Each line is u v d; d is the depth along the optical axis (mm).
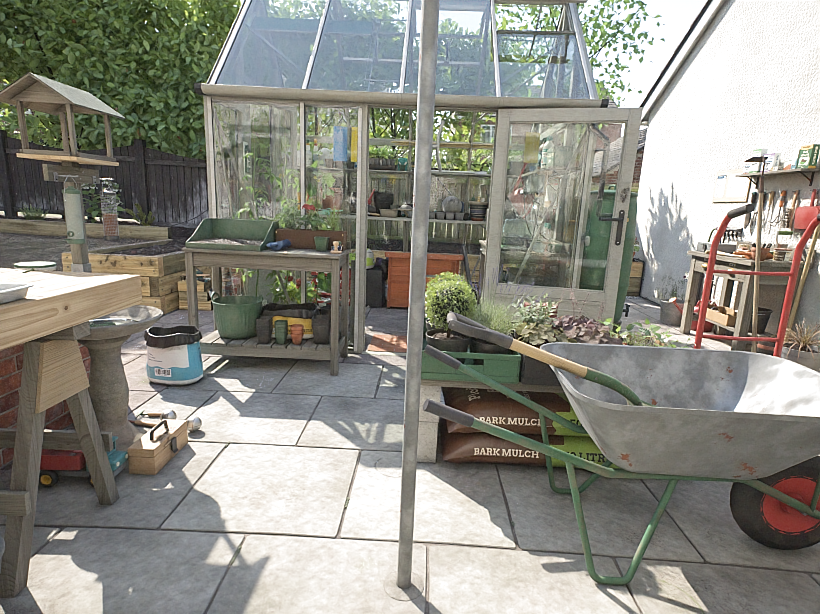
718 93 5136
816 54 3902
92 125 7241
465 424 1406
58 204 7495
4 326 1207
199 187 7379
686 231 5578
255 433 2376
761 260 3814
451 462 2131
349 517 1778
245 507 1813
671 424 1378
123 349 3885
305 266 3063
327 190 3721
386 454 2227
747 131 4640
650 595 1492
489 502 1904
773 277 3843
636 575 1568
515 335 2261
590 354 1917
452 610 1398
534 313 2243
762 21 4548
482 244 4392
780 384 1761
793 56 4138
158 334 3022
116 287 1621
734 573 1606
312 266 3062
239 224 3418
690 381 1892
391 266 5191
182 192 7399
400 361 3541
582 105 3207
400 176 7228
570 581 1527
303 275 3570
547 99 3197
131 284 1702
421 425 2137
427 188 1232
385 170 5182
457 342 2002
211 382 2999
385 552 1612
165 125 7012
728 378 1889
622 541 1722
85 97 2346
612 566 1600
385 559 1581
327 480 2004
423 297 1292
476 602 1429
